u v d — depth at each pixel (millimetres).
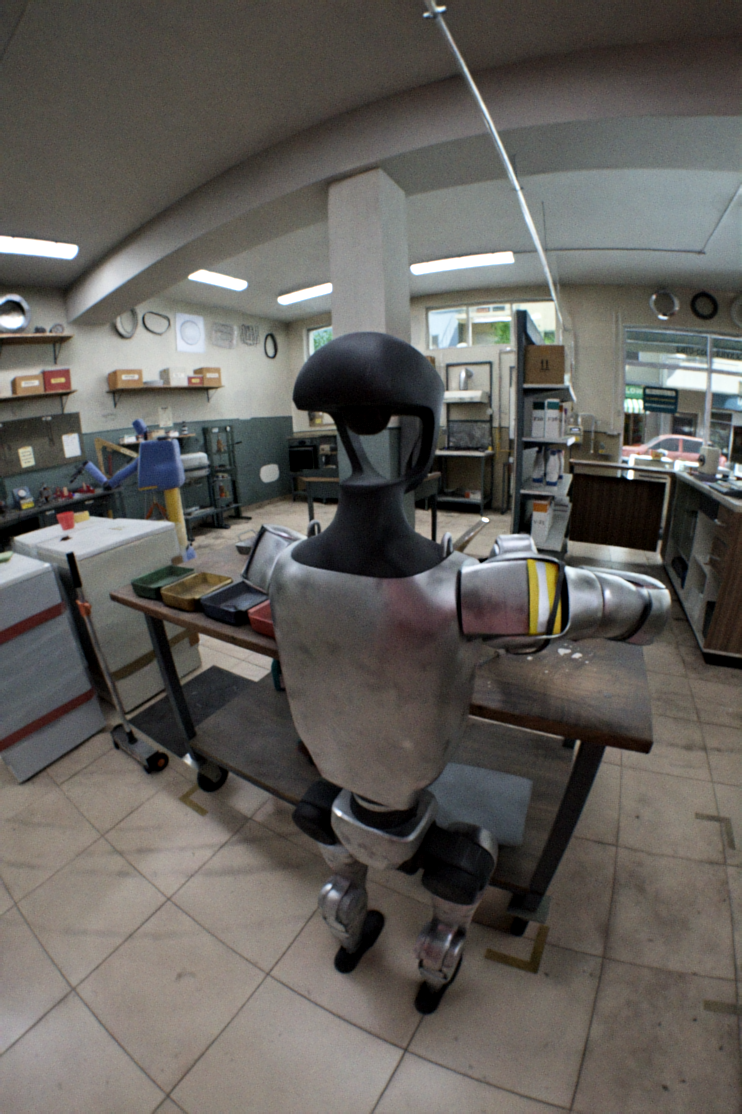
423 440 363
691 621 2267
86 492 3775
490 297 5020
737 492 1835
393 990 758
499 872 813
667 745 1471
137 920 886
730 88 759
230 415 5980
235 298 4959
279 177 1902
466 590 330
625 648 686
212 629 830
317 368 293
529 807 984
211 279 3946
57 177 1558
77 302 3241
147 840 1167
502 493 5581
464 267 4241
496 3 782
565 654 685
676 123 982
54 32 644
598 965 742
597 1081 473
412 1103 492
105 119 1229
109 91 1048
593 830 1164
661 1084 425
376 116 1516
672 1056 473
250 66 1120
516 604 319
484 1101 481
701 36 691
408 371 296
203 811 1314
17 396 3011
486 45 1022
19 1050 454
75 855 1054
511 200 2579
